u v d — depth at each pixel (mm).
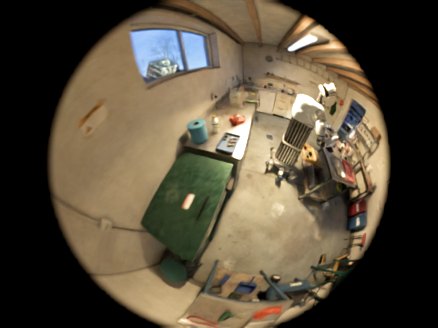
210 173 770
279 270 668
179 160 879
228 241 1118
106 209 296
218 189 689
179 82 635
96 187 242
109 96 205
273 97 2320
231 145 893
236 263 894
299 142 980
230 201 1475
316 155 1509
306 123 736
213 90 1208
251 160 1877
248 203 1422
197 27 341
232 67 1517
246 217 1300
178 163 859
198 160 856
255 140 2187
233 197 1507
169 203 649
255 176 1674
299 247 811
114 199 369
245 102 1526
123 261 276
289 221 1129
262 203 1388
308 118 678
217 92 1339
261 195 1466
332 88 283
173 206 635
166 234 511
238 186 1606
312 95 1789
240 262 897
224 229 1232
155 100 518
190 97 851
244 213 1340
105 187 307
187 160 868
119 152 389
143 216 582
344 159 650
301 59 1032
